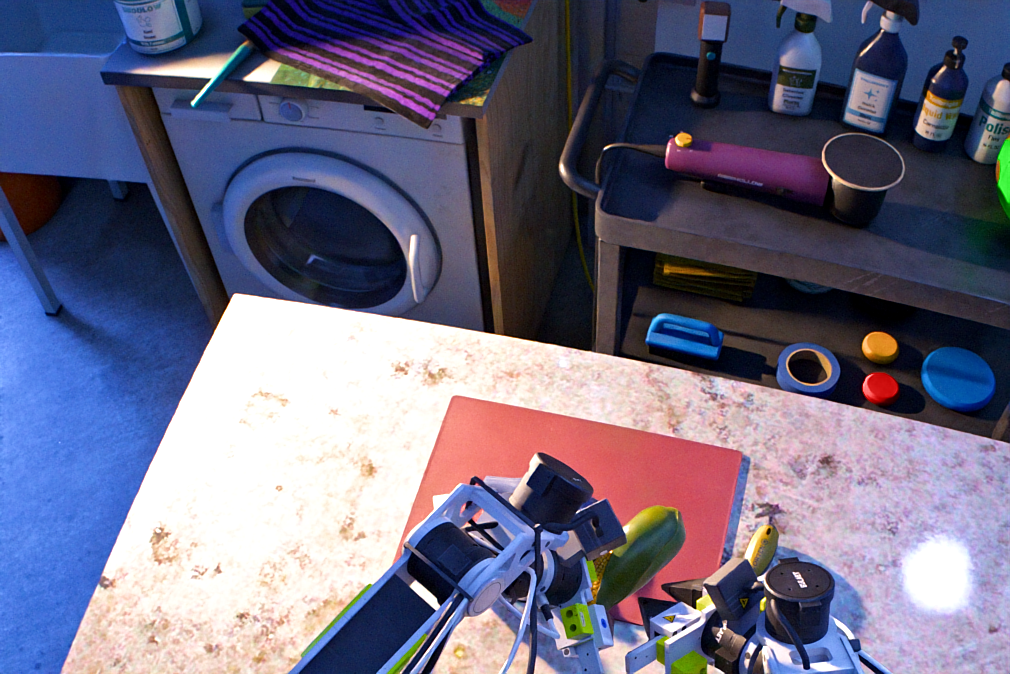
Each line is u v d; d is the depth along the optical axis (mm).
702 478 1500
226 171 1929
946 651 1417
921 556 1470
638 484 1493
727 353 1932
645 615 1081
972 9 1842
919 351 1953
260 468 1491
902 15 1481
